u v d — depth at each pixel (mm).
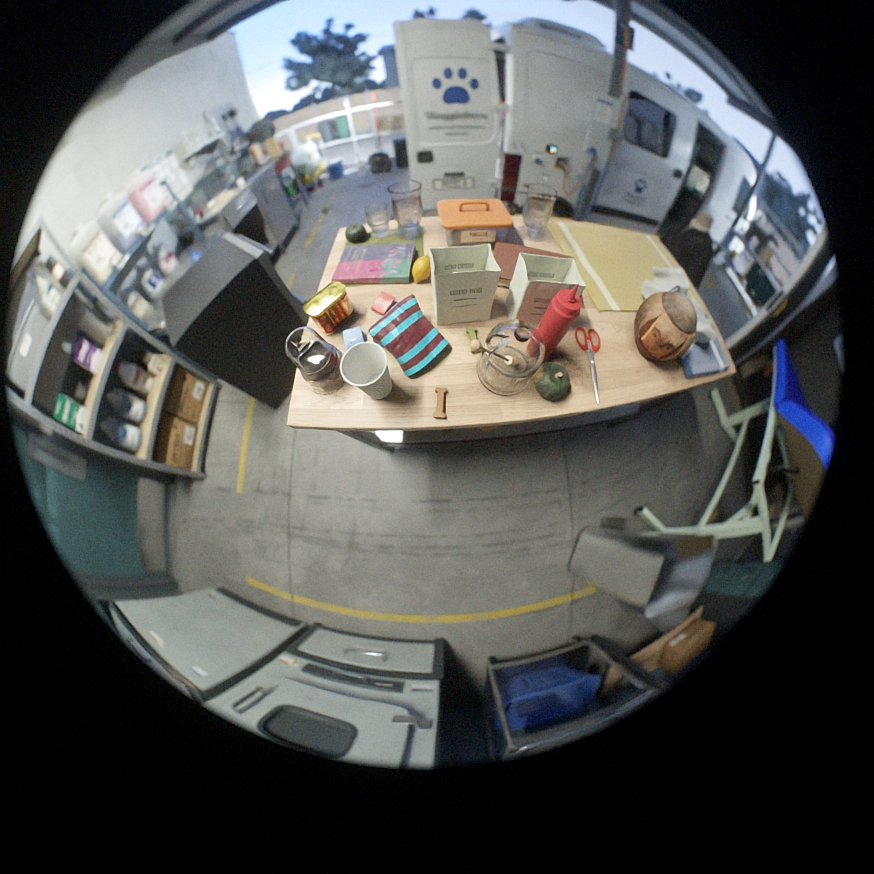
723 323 1379
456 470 1137
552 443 1151
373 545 960
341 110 6643
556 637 553
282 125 6622
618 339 484
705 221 552
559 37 635
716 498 506
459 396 454
